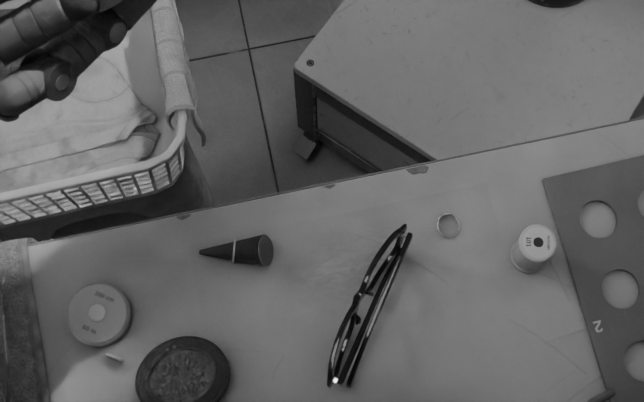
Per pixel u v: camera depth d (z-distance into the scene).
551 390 0.780
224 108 1.738
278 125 1.730
